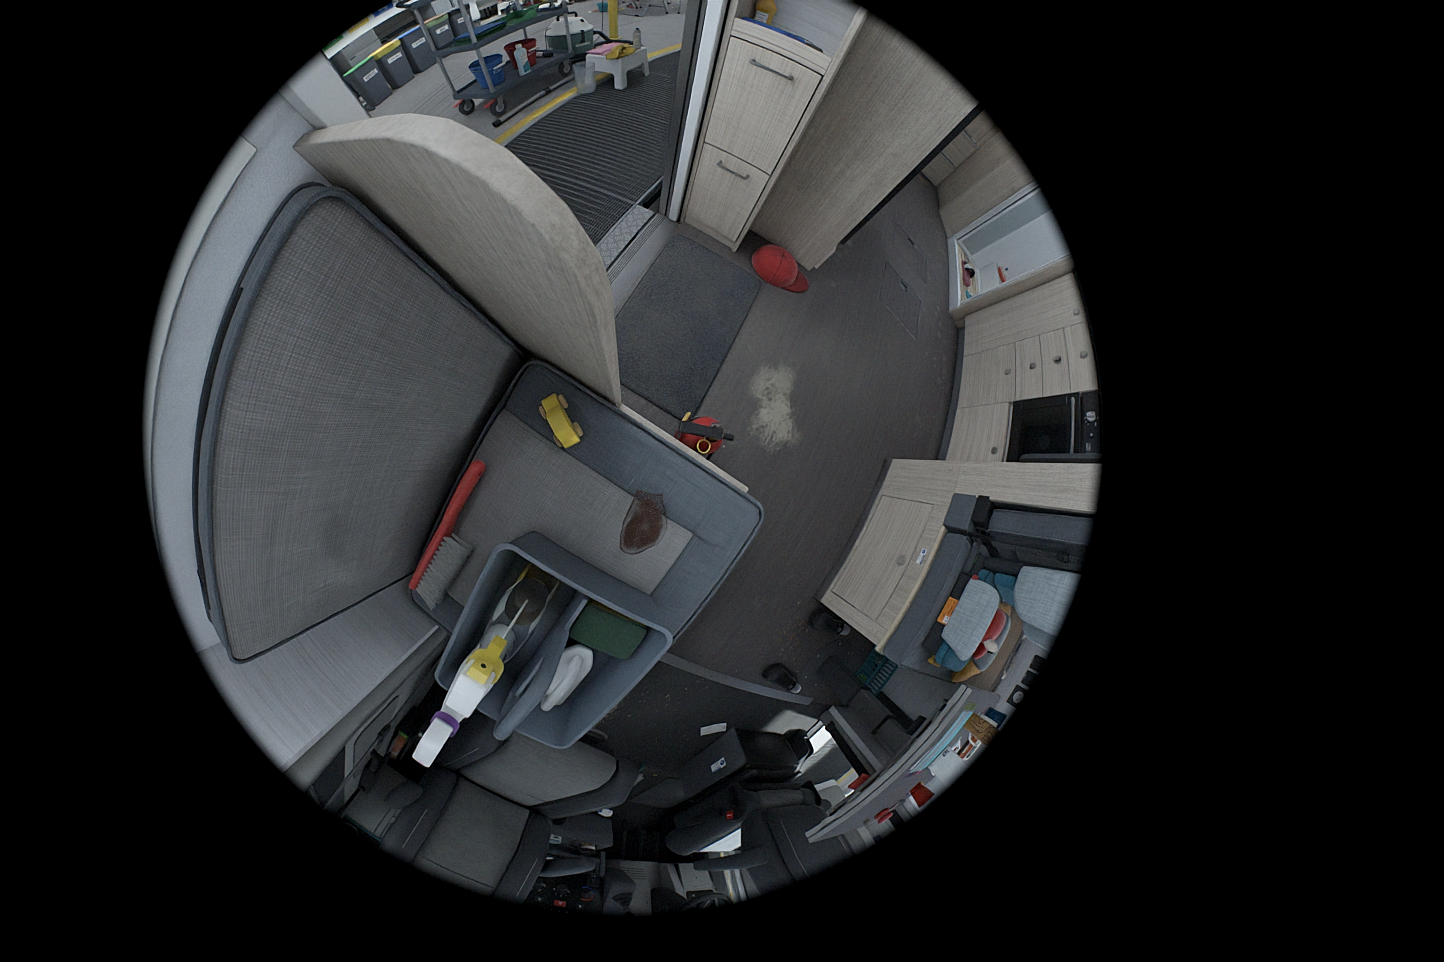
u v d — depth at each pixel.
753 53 0.244
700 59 0.307
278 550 0.141
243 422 0.092
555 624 0.394
